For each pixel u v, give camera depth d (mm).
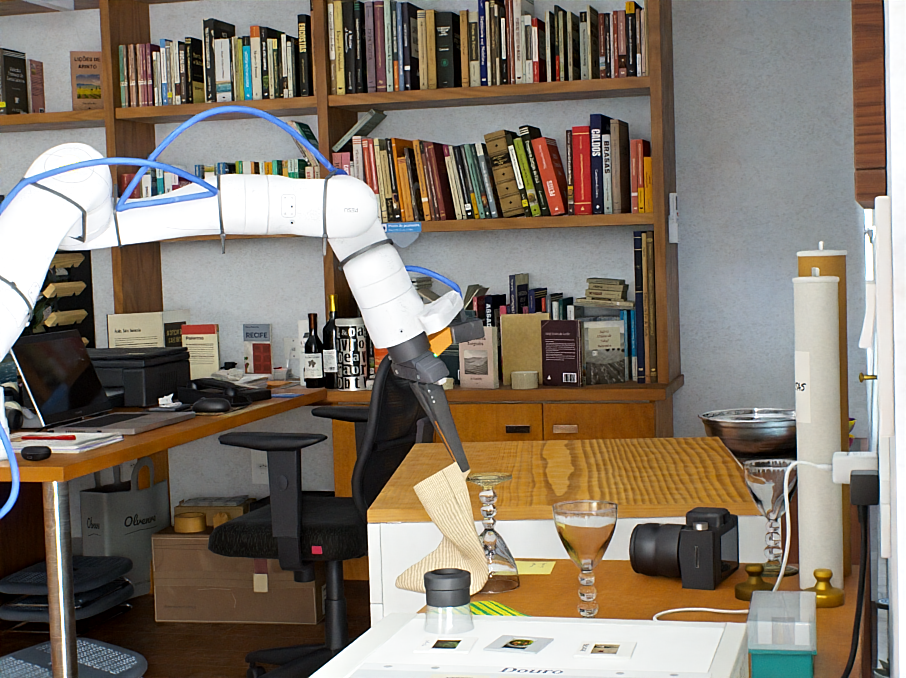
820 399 1844
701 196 5012
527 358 4897
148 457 5354
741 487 2492
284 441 3746
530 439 4759
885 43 1037
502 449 3025
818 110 4898
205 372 5081
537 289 5012
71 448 3549
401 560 2397
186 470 5555
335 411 4319
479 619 1500
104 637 4823
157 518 5431
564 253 5142
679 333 5045
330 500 4238
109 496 5253
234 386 4482
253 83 5084
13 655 4228
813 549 1860
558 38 4817
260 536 3882
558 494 2480
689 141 5009
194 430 3947
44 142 5607
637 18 4749
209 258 5473
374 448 3808
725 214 4996
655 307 4793
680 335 5062
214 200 1775
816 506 1855
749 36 4936
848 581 1911
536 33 4829
